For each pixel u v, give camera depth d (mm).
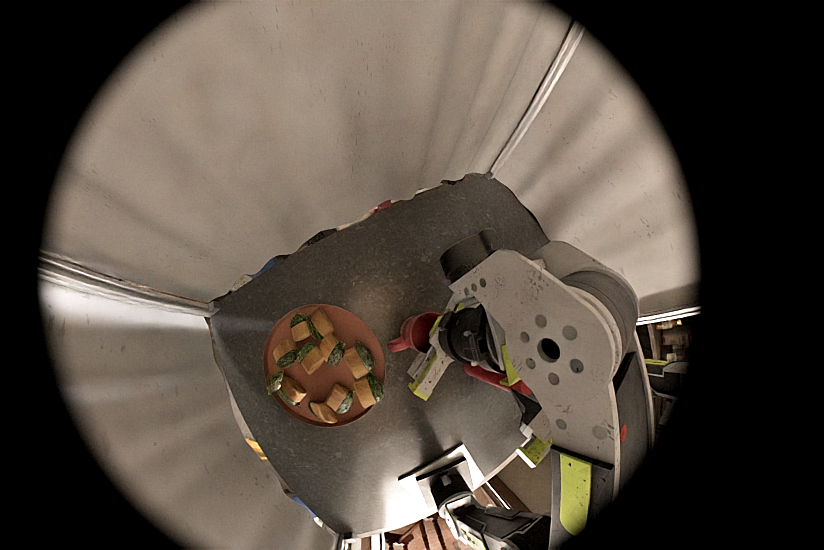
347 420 277
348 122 189
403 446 253
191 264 243
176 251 198
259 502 113
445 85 171
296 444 252
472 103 225
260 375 309
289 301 372
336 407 271
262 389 298
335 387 284
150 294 168
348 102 158
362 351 310
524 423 103
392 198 467
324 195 316
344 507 177
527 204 470
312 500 183
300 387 293
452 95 196
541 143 283
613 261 197
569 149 203
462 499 123
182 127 69
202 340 299
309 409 262
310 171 248
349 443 259
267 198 246
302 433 264
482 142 377
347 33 65
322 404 256
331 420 249
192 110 64
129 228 93
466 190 496
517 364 57
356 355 306
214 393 245
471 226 440
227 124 108
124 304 117
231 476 128
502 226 444
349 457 244
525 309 54
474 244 109
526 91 172
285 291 380
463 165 442
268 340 327
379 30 70
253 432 253
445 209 461
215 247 246
